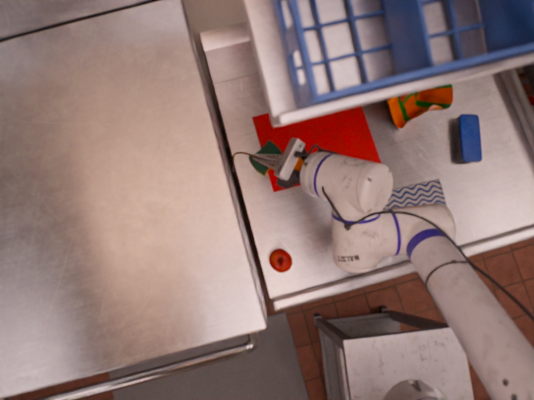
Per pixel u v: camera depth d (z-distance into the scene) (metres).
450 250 0.716
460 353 1.155
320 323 1.656
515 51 0.389
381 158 1.192
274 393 1.863
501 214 1.156
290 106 0.477
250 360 1.893
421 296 1.951
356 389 1.138
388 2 0.445
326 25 0.456
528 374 0.498
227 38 1.061
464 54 0.486
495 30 0.458
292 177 0.895
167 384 1.874
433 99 1.191
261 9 0.459
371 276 1.085
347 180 0.752
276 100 0.475
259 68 0.479
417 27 0.399
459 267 0.675
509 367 0.515
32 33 0.724
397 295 1.953
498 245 1.100
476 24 0.470
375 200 0.752
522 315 1.931
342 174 0.764
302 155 0.824
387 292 1.957
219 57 1.114
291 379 1.873
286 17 0.462
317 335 1.919
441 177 1.179
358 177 0.738
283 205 1.166
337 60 0.467
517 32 0.425
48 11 0.684
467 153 1.156
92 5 0.700
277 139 1.204
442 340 1.163
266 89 0.473
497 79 1.241
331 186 0.781
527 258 1.982
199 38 1.079
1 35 0.706
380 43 0.475
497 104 1.224
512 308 1.936
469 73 0.439
